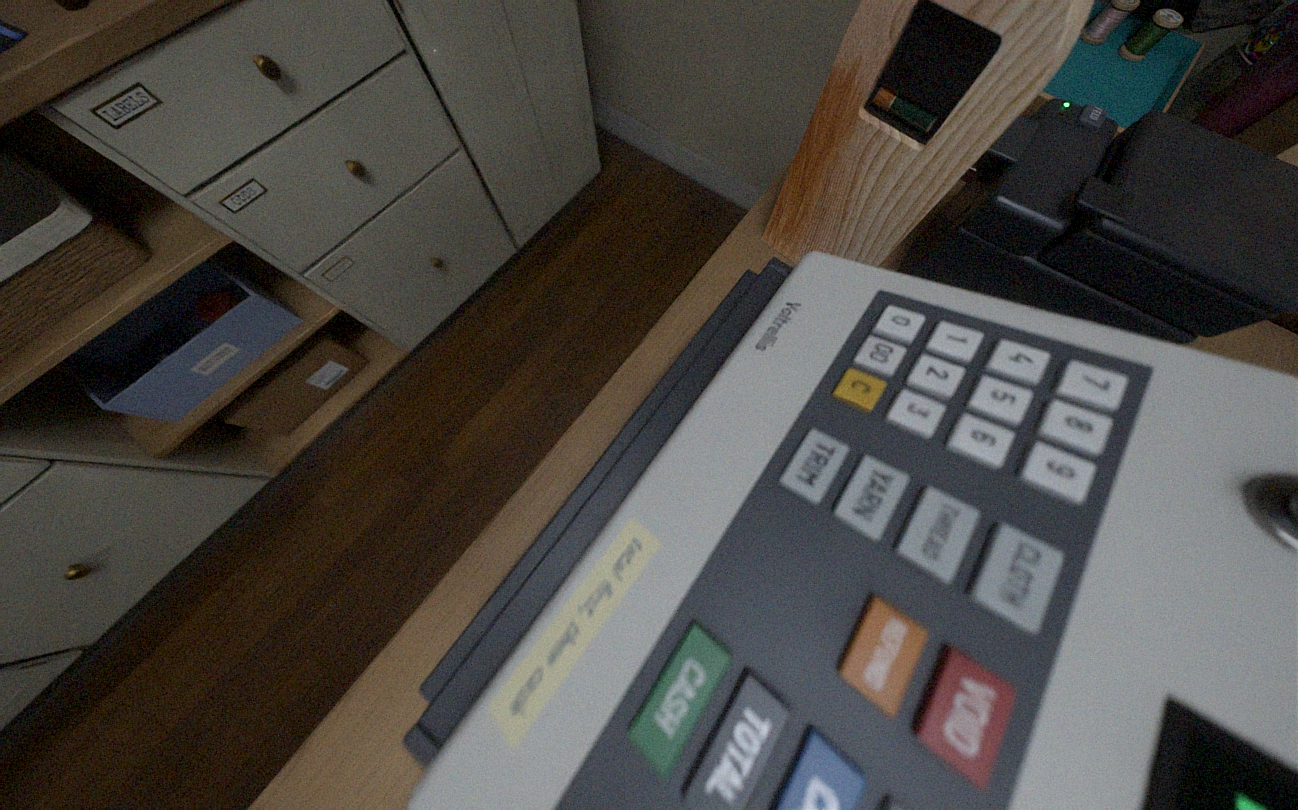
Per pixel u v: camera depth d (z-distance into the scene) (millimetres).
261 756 979
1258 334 370
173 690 1022
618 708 143
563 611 164
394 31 748
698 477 179
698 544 165
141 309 893
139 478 836
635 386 347
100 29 501
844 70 246
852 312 203
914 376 174
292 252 817
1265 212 237
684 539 167
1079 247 252
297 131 716
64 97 513
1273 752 106
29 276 616
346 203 845
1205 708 113
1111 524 137
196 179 649
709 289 382
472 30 859
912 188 266
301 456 1192
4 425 696
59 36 490
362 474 1205
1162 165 249
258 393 1007
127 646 1053
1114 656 122
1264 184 244
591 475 226
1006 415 157
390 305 1077
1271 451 137
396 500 1181
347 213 858
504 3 879
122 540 882
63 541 794
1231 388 148
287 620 1075
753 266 391
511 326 1384
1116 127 278
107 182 775
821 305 210
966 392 169
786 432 180
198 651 1050
